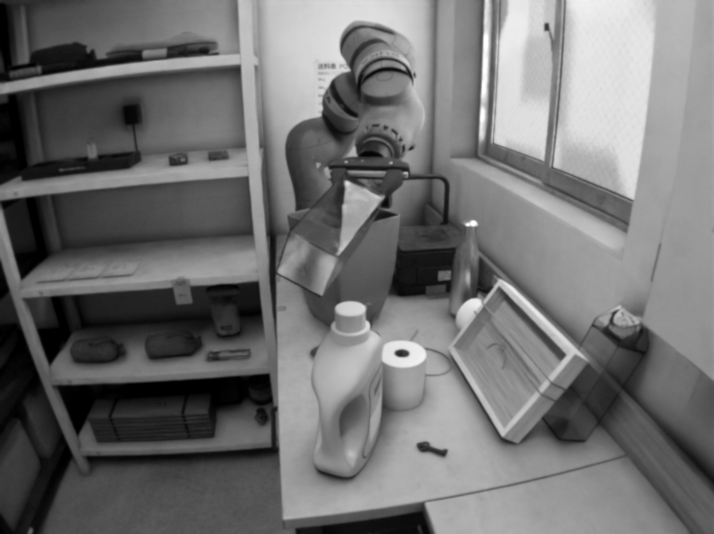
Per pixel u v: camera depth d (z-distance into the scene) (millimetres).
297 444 803
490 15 1439
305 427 844
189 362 1631
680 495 598
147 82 1545
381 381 795
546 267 1056
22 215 1636
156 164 1437
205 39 1276
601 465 724
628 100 863
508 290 955
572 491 679
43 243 1678
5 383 1445
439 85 1668
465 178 1511
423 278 1321
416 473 738
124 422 1672
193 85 1581
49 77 1127
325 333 1154
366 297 1135
